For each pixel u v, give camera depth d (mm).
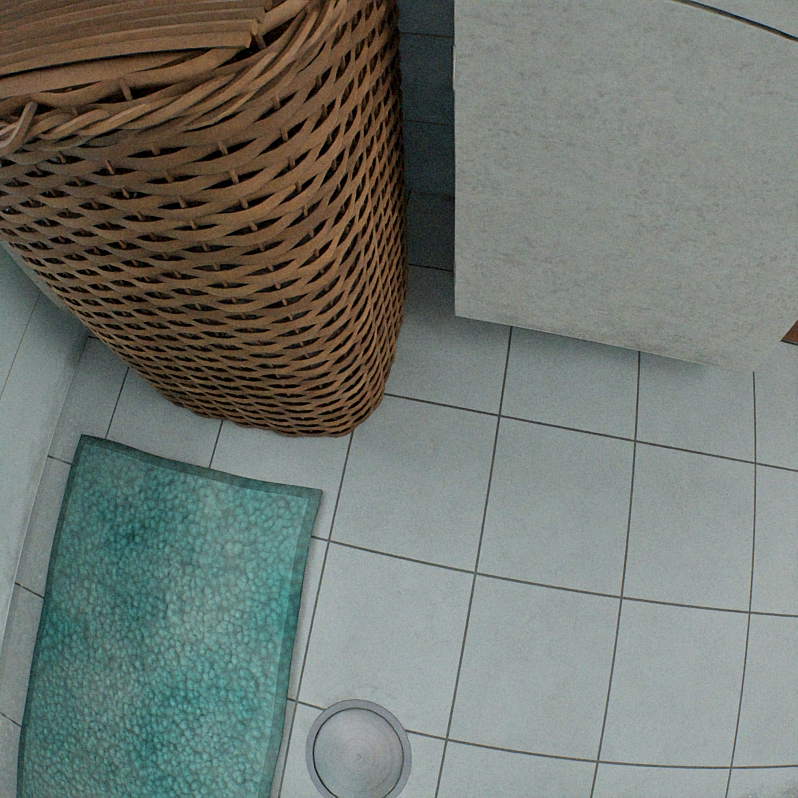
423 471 800
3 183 365
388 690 698
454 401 834
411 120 832
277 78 309
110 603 733
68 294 539
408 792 649
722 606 713
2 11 322
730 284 603
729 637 697
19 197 382
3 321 684
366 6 399
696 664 688
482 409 829
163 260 436
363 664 711
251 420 784
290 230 426
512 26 403
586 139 487
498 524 770
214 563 754
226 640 715
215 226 396
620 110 448
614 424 813
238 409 762
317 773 663
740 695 667
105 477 795
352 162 450
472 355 858
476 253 670
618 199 541
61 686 682
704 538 749
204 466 812
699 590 724
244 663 701
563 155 510
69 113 289
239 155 341
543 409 825
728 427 804
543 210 582
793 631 690
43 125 289
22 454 759
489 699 690
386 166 572
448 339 869
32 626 724
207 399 745
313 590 747
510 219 606
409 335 874
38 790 619
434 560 757
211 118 304
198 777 647
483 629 722
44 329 781
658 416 815
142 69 275
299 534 761
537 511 774
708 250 567
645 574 737
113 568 751
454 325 877
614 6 365
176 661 705
